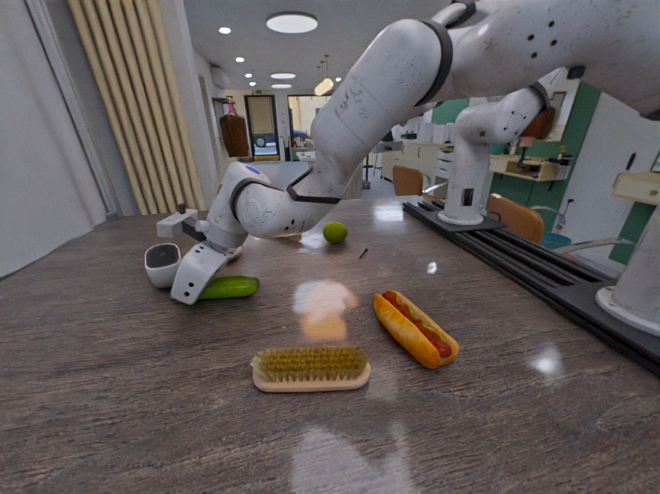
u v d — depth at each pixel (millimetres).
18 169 709
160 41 1024
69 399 348
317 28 3374
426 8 2885
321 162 418
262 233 379
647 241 378
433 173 4134
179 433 305
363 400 334
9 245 665
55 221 808
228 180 416
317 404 331
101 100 1137
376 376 365
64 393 356
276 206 375
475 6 529
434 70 294
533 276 528
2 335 461
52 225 796
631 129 2133
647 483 255
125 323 479
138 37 1013
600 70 282
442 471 265
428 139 4370
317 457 279
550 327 442
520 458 274
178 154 1189
